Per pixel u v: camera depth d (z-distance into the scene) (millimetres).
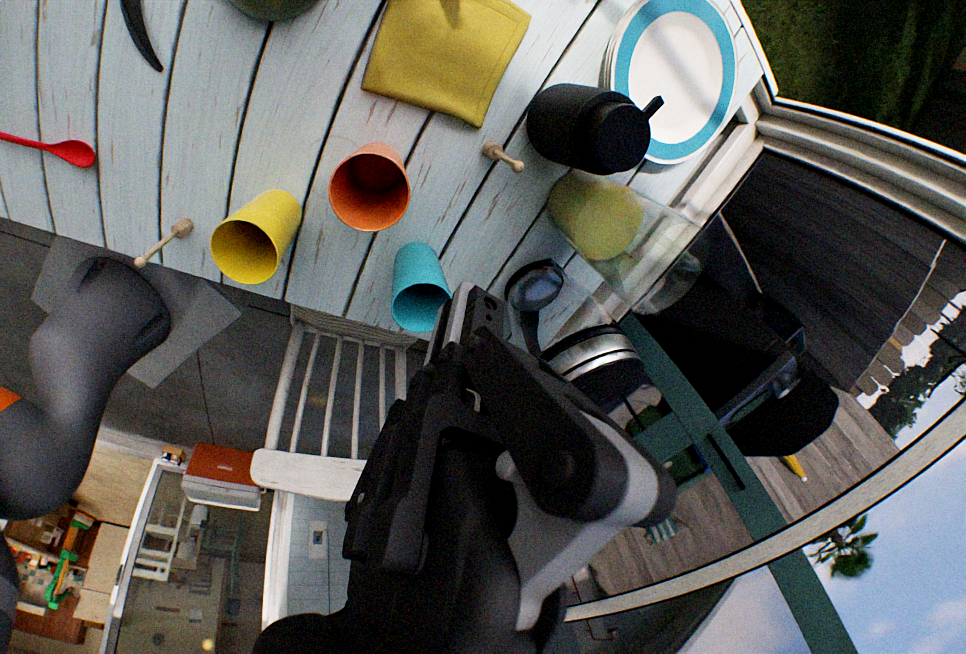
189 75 192
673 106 302
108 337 331
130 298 376
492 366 66
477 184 362
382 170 323
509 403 54
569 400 51
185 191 270
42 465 183
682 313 599
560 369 325
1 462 133
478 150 332
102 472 1855
